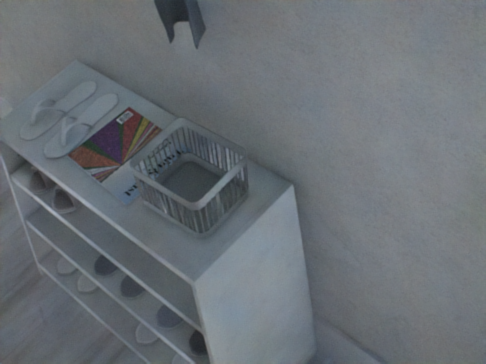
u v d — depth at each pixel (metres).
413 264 1.935
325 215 2.103
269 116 2.089
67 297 2.718
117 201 2.200
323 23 1.795
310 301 2.302
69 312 2.673
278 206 2.101
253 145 2.197
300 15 1.837
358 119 1.852
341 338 2.279
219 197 2.130
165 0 2.065
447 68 1.595
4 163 2.588
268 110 2.081
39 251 2.770
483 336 1.863
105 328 2.601
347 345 2.272
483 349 1.882
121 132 2.380
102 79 2.585
